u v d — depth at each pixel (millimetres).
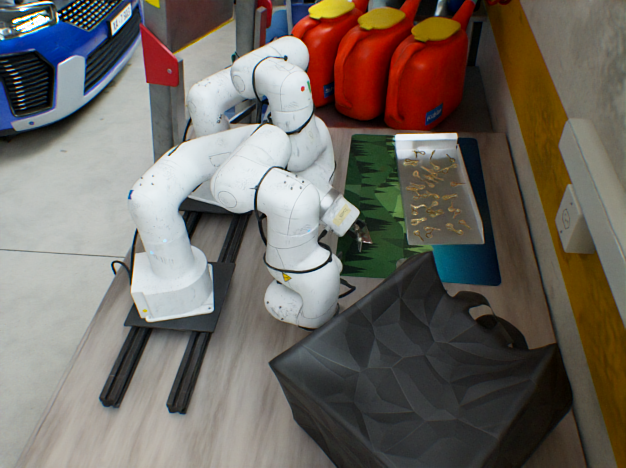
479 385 769
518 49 1474
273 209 765
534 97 1290
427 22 1646
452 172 1401
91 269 2403
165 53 1340
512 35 1555
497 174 1394
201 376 985
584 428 887
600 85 899
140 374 992
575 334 948
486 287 1117
